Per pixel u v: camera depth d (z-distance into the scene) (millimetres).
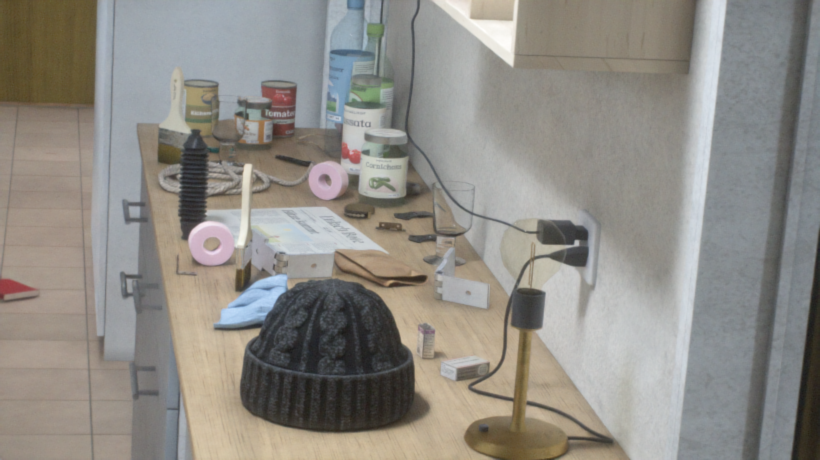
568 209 2811
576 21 2256
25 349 5549
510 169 3170
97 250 5646
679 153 2321
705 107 2213
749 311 2252
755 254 2235
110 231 5404
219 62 5329
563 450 2479
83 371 5400
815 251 2246
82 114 8680
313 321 2514
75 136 8243
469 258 3354
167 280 3116
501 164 3234
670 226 2348
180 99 3845
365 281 3180
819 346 2294
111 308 5460
